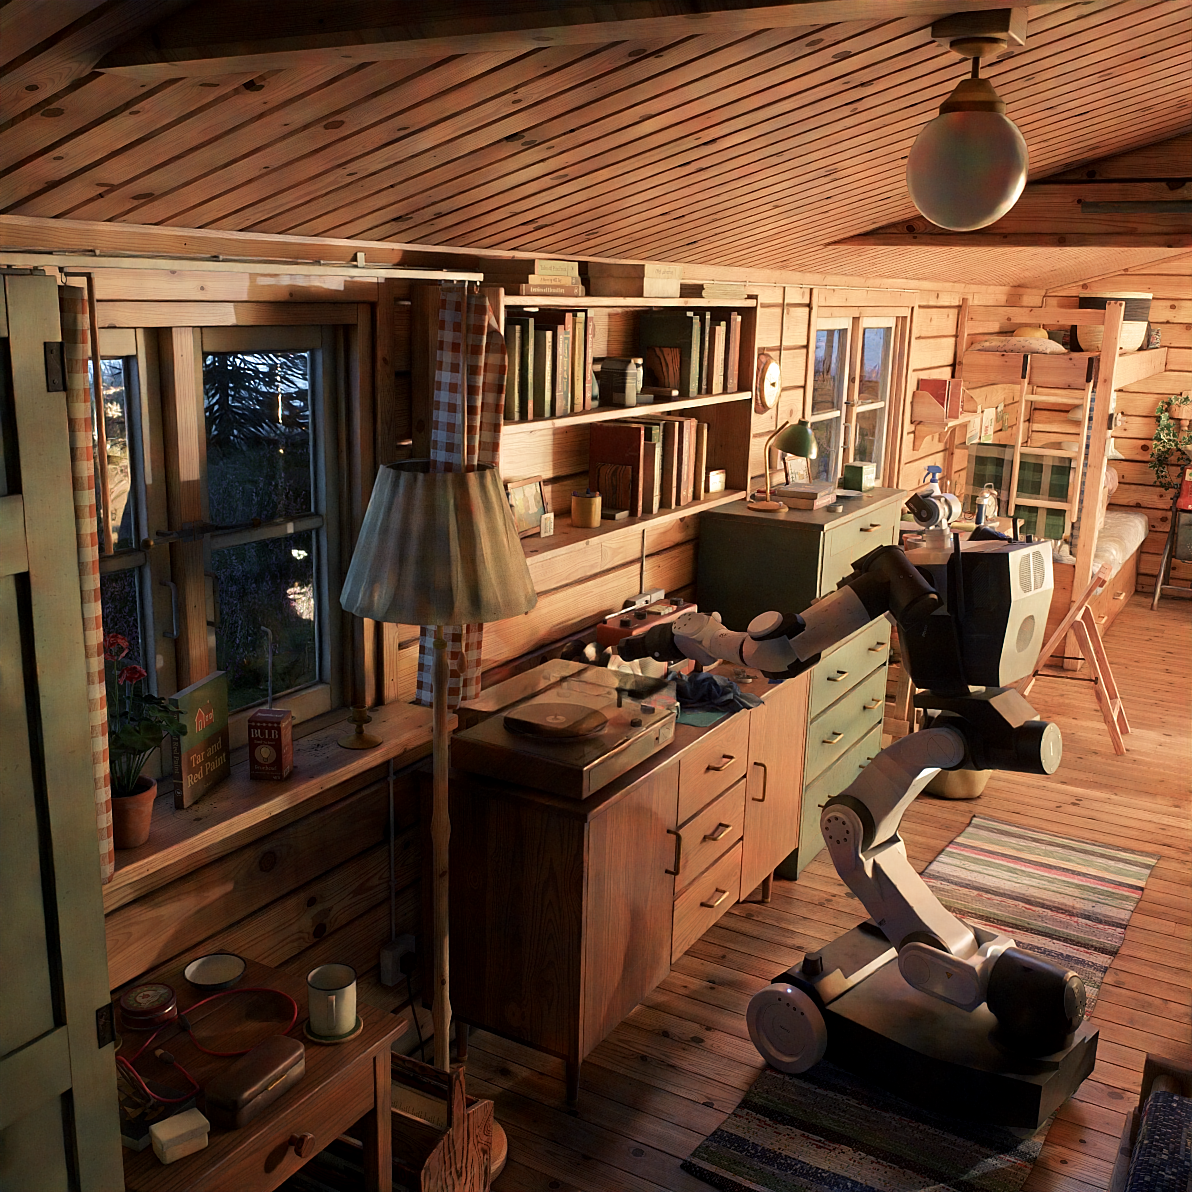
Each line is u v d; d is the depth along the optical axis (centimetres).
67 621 132.3
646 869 280.1
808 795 383.6
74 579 132.3
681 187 249.2
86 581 157.5
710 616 273.3
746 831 332.2
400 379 249.0
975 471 618.9
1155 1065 161.0
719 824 314.4
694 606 337.0
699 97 189.3
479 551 216.6
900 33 179.2
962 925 288.3
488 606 216.6
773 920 360.7
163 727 185.1
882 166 273.0
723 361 338.9
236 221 198.6
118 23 119.4
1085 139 296.1
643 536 350.0
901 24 175.1
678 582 375.4
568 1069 274.0
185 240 196.4
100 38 121.7
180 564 210.5
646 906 282.9
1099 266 693.9
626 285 293.3
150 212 183.2
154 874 211.2
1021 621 258.7
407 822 272.3
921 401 560.8
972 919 363.3
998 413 716.7
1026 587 257.0
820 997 286.0
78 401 152.5
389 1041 198.5
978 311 604.5
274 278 214.0
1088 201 334.4
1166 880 392.3
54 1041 138.7
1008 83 223.7
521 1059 292.6
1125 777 476.7
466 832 267.1
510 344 252.6
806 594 365.3
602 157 210.8
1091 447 588.0
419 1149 225.2
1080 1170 260.1
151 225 190.0
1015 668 263.0
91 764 137.7
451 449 228.3
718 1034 304.5
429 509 214.9
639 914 280.2
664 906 291.8
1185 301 742.1
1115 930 359.1
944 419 557.4
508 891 264.4
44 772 132.7
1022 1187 254.7
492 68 156.4
